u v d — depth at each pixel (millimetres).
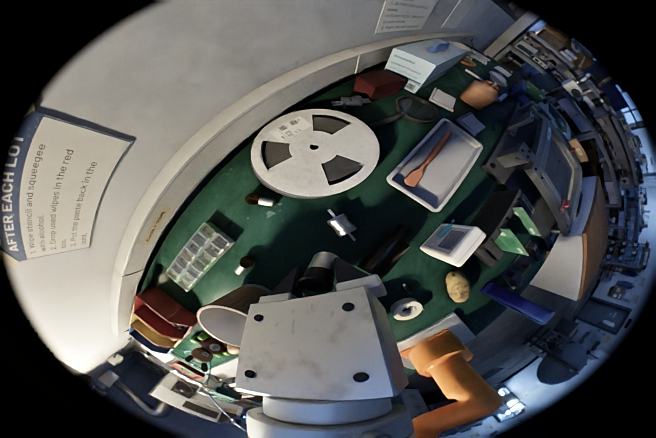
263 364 55
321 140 239
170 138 146
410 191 280
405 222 283
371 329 65
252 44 89
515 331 1159
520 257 291
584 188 396
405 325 290
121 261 169
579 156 252
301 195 252
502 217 220
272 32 81
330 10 62
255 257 277
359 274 122
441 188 281
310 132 239
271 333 76
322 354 58
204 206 272
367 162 242
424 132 281
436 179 281
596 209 298
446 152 280
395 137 280
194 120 153
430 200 281
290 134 238
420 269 287
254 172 262
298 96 217
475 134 281
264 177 239
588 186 369
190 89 105
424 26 138
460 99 283
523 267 292
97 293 129
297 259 279
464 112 284
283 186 240
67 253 66
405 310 288
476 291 294
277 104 205
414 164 279
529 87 224
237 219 274
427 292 289
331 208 279
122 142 90
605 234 317
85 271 101
